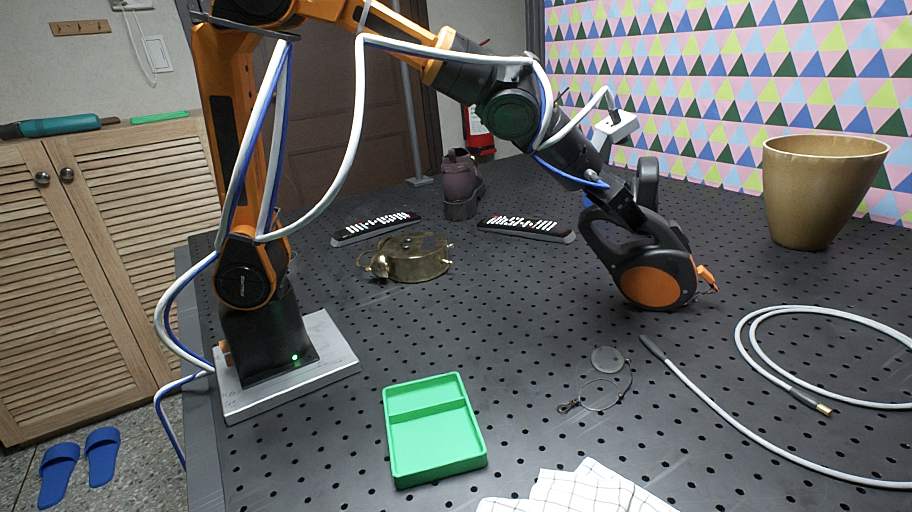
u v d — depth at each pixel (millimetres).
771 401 463
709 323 587
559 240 842
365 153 2186
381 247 811
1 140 1430
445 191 984
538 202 1056
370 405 513
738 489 384
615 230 874
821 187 660
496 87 461
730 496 378
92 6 1571
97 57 1618
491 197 1121
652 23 1050
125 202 1503
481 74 452
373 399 521
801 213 694
